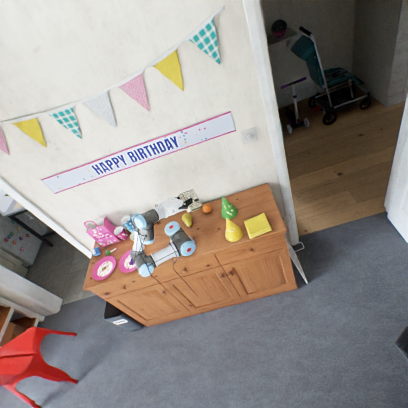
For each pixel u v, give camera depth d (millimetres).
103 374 2174
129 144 1482
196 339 2104
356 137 2957
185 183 1729
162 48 1164
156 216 1227
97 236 1826
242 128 1488
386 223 2197
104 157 1513
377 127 2948
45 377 2038
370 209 2329
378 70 3035
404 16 2464
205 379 1899
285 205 1964
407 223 1945
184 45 1165
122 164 1566
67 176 1580
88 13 1049
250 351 1918
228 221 1484
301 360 1779
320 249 2244
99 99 1281
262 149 1604
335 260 2140
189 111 1383
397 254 2011
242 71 1270
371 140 2852
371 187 2471
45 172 1552
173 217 1861
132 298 1898
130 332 2337
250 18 1107
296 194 2717
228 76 1279
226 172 1701
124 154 1517
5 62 1137
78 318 2627
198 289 1908
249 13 1094
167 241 1731
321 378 1681
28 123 1327
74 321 2620
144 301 1948
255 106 1403
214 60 1207
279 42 2975
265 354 1874
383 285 1906
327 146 3019
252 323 2040
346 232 2265
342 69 3121
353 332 1783
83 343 2425
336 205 2472
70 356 2383
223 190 1810
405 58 2739
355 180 2583
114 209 1825
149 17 1080
